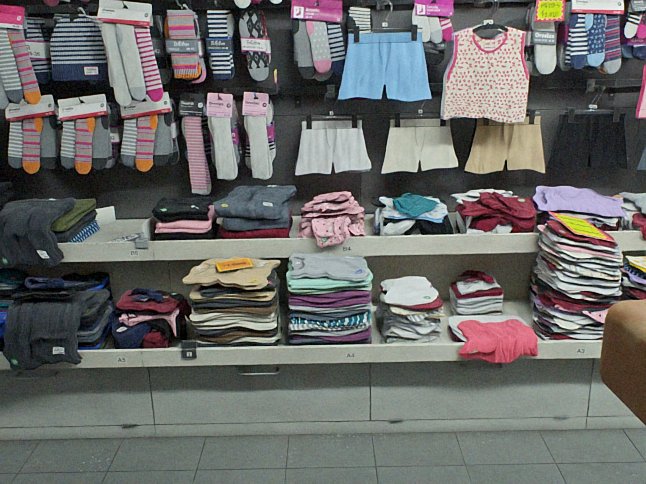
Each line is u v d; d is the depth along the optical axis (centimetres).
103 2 243.9
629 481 216.5
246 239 246.9
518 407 241.6
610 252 226.7
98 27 257.5
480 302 254.6
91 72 258.5
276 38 271.9
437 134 269.6
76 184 290.6
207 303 228.8
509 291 273.6
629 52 265.6
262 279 226.9
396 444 238.3
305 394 240.1
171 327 234.8
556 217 238.2
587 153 275.8
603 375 16.8
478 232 251.2
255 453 235.1
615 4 250.7
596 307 232.3
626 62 274.5
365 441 240.4
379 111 280.8
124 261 269.9
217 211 248.3
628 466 223.7
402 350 228.6
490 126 268.7
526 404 241.2
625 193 270.9
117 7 244.2
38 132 265.2
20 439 246.1
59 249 246.2
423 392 239.8
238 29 270.8
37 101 253.4
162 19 269.7
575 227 231.8
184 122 268.0
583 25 253.4
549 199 256.3
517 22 269.8
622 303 16.4
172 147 269.4
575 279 228.2
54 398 240.8
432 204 254.6
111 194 292.0
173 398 240.7
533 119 267.6
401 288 241.3
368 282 227.3
